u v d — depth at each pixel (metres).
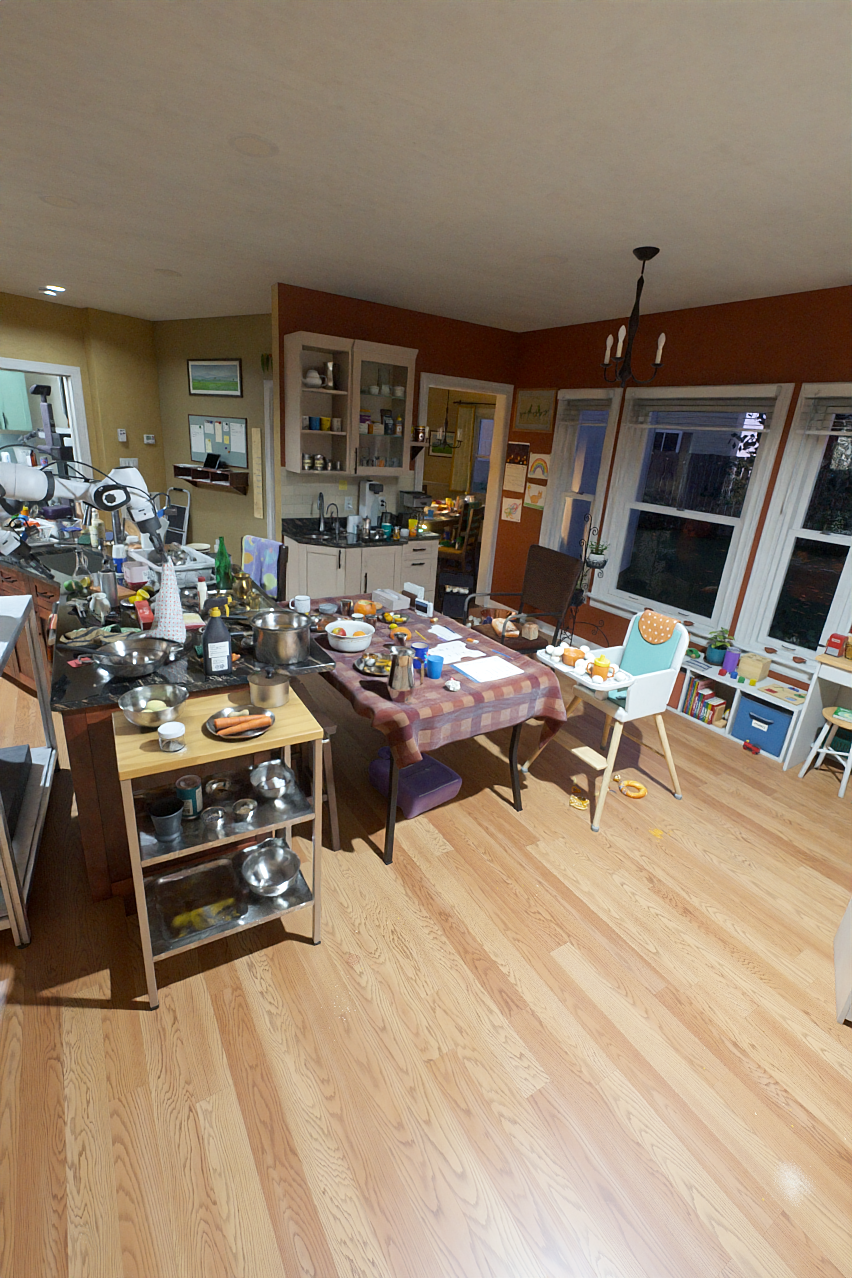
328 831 2.586
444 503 8.414
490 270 3.386
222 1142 1.449
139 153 2.186
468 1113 1.549
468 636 2.975
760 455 3.695
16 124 2.028
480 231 2.754
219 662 1.937
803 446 3.459
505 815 2.784
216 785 1.919
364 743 3.329
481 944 2.068
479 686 2.384
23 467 1.741
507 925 2.156
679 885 2.417
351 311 4.391
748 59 1.423
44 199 2.741
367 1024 1.762
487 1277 1.250
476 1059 1.685
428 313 4.737
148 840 1.671
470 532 7.140
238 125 1.924
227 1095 1.550
